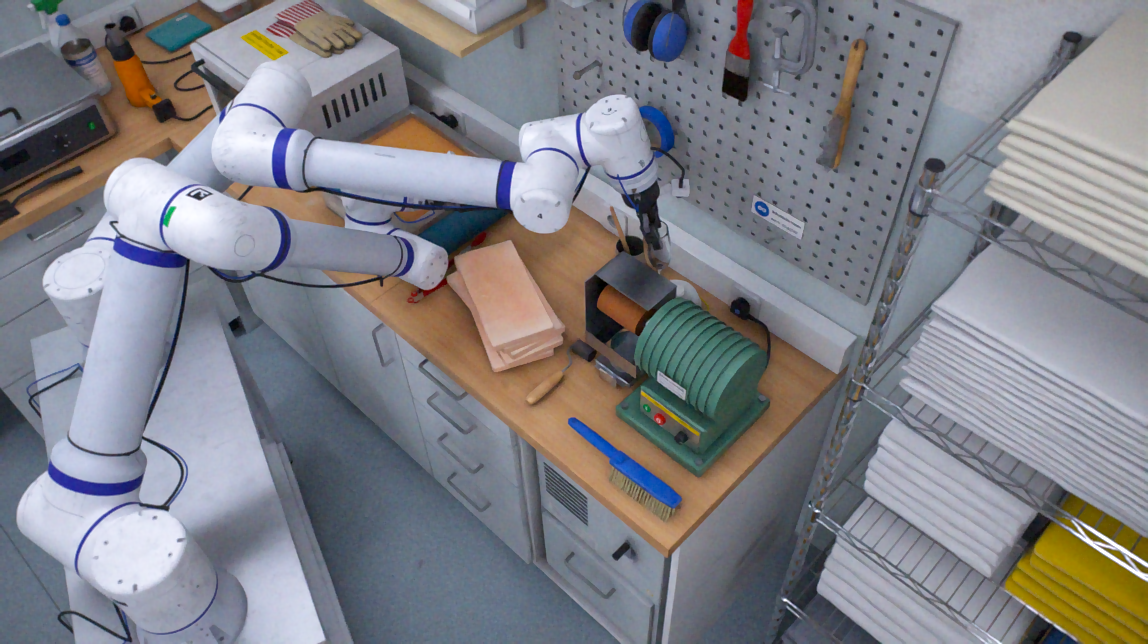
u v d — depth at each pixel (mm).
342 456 3010
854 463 1826
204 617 1688
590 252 2311
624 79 2039
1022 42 1377
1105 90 1048
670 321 1790
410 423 2650
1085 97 1041
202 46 2477
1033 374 1247
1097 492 1280
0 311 2590
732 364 1724
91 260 2031
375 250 1852
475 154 2346
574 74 2039
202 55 2451
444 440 2508
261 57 2423
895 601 1846
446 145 2395
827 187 1793
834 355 2013
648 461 1919
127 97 2746
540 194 1611
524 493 2343
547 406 2016
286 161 1675
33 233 2539
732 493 1919
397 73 2474
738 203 2005
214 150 1702
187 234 1478
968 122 1517
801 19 1611
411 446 2786
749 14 1647
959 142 1551
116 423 1618
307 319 2803
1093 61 1087
